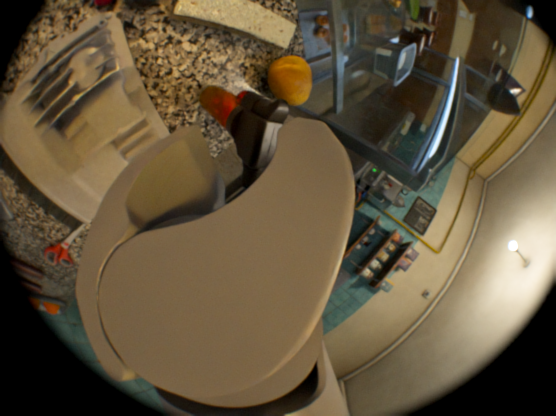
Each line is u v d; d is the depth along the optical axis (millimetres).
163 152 59
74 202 83
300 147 54
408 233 1526
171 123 180
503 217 709
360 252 1557
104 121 100
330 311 1212
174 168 67
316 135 65
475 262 779
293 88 208
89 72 60
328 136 65
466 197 1487
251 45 183
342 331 1021
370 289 1270
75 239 107
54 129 51
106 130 106
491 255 598
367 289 1280
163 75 137
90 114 83
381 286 1164
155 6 76
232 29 138
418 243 1417
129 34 79
